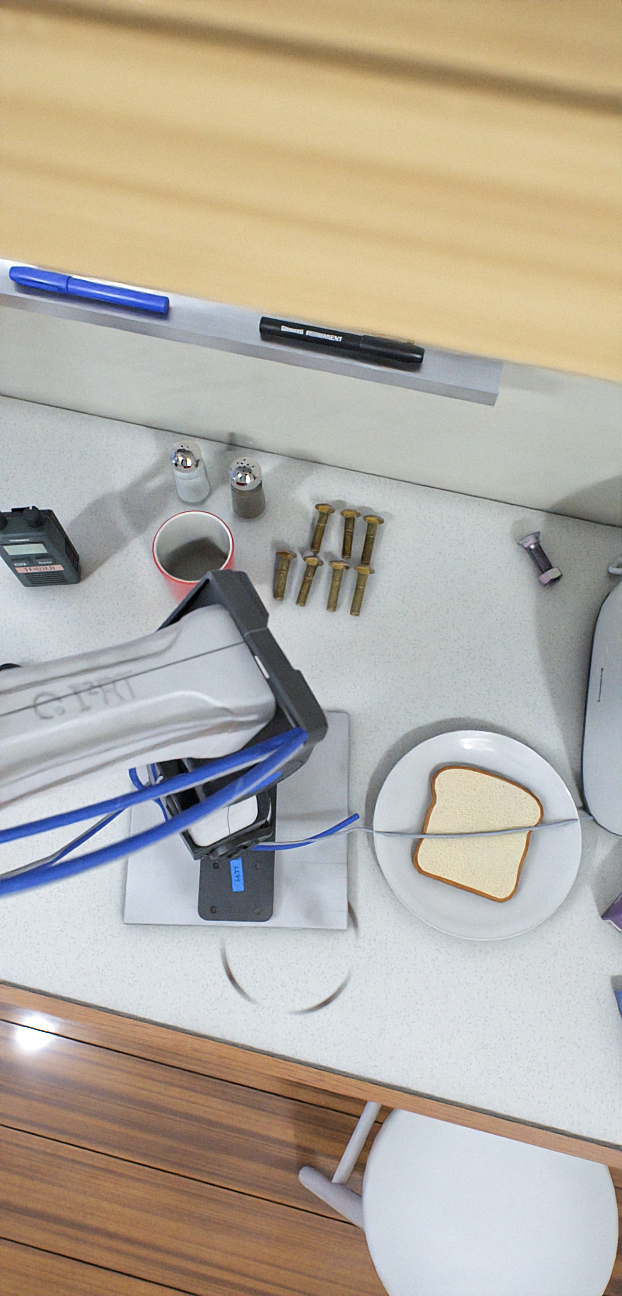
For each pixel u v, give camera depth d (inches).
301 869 33.84
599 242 5.14
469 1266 39.98
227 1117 57.59
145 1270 54.90
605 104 4.45
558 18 4.16
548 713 36.28
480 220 5.20
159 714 15.71
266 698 16.96
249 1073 58.42
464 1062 32.15
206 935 33.54
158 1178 56.49
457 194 5.06
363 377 29.27
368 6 4.26
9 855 34.48
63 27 4.66
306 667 36.91
